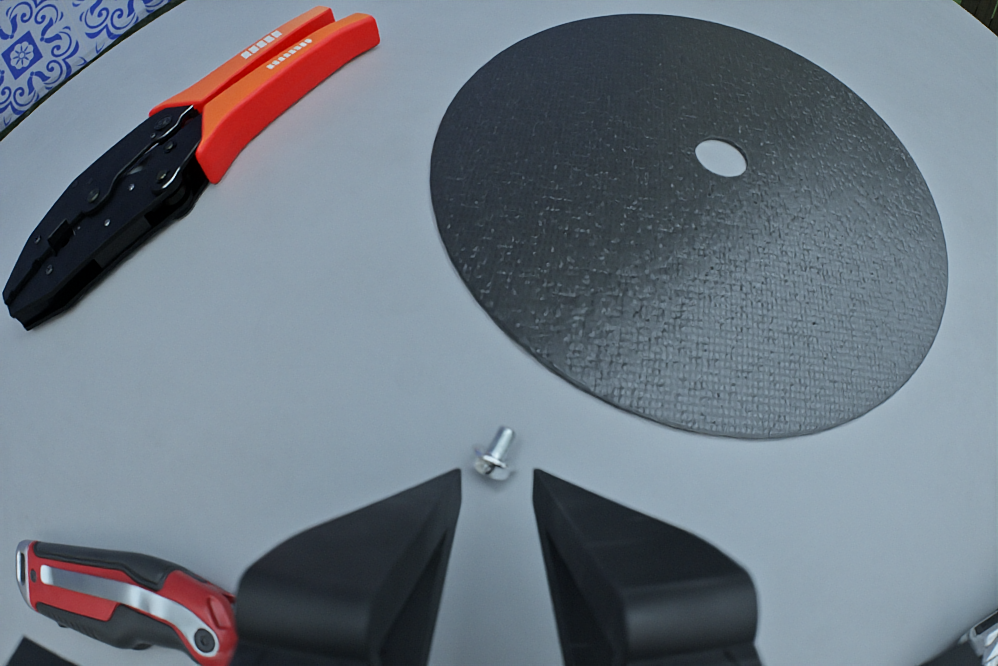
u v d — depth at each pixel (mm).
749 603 63
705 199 199
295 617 63
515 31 265
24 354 191
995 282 174
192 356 184
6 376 185
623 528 91
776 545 139
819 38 263
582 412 166
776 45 253
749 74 238
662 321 176
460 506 139
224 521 154
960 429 146
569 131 220
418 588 107
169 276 203
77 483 160
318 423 169
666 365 168
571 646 94
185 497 158
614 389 166
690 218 195
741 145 213
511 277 188
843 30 270
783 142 214
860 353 164
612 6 276
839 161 208
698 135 217
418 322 184
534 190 205
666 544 82
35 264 191
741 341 170
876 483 143
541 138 219
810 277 180
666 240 191
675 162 209
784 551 138
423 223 204
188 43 305
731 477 151
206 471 162
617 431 162
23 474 161
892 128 222
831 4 288
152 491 159
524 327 178
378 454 163
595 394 166
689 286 181
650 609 64
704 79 236
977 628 96
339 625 62
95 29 318
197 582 128
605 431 162
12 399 179
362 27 248
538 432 164
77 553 127
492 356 177
